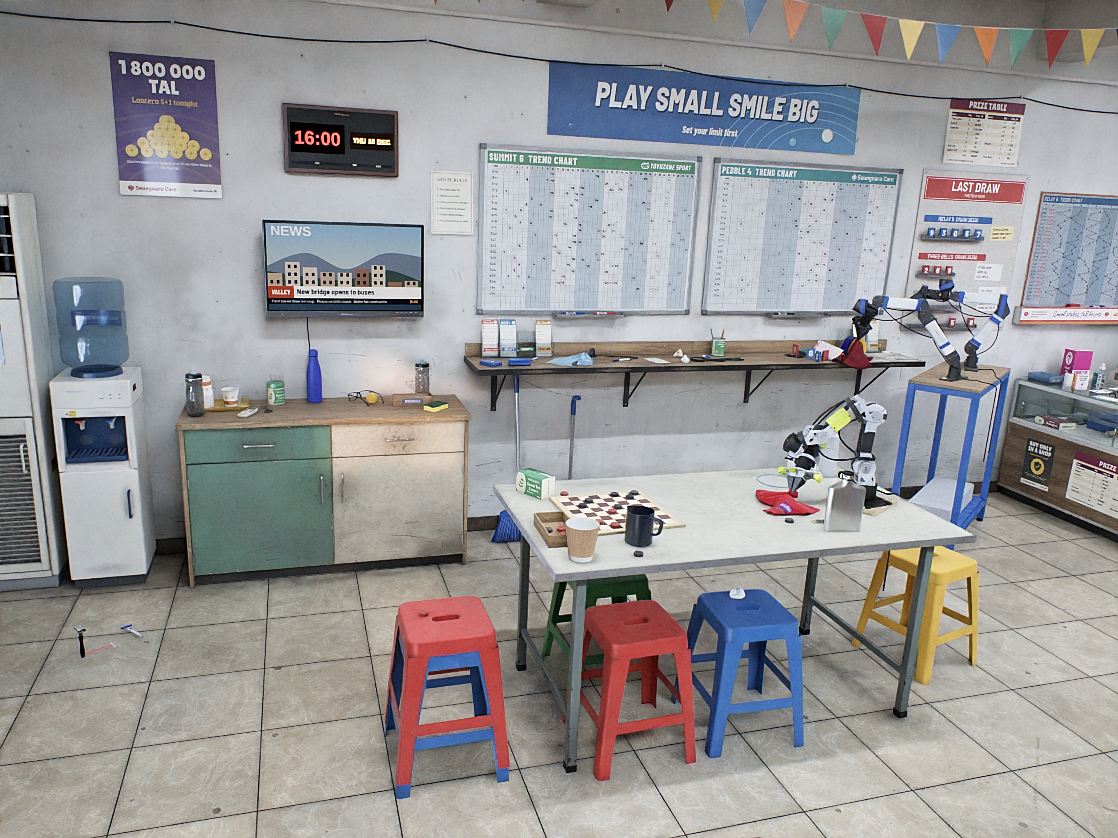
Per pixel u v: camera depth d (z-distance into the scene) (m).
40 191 3.635
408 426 3.931
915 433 5.352
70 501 3.661
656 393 4.745
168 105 3.688
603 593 3.028
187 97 3.702
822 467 3.404
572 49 4.131
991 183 5.027
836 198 4.743
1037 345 5.458
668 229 4.499
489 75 4.050
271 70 3.774
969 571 3.338
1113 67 5.080
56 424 3.567
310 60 3.809
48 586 3.773
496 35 4.013
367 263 3.979
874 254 4.909
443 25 3.933
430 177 4.091
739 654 2.765
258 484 3.797
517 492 3.079
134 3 3.560
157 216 3.790
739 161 4.513
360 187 4.009
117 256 3.784
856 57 4.563
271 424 3.731
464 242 4.218
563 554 2.556
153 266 3.837
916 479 5.450
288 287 3.903
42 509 3.673
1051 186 5.170
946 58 4.738
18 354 3.492
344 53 3.842
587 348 4.536
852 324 5.007
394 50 3.900
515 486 3.142
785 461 5.117
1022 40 3.803
